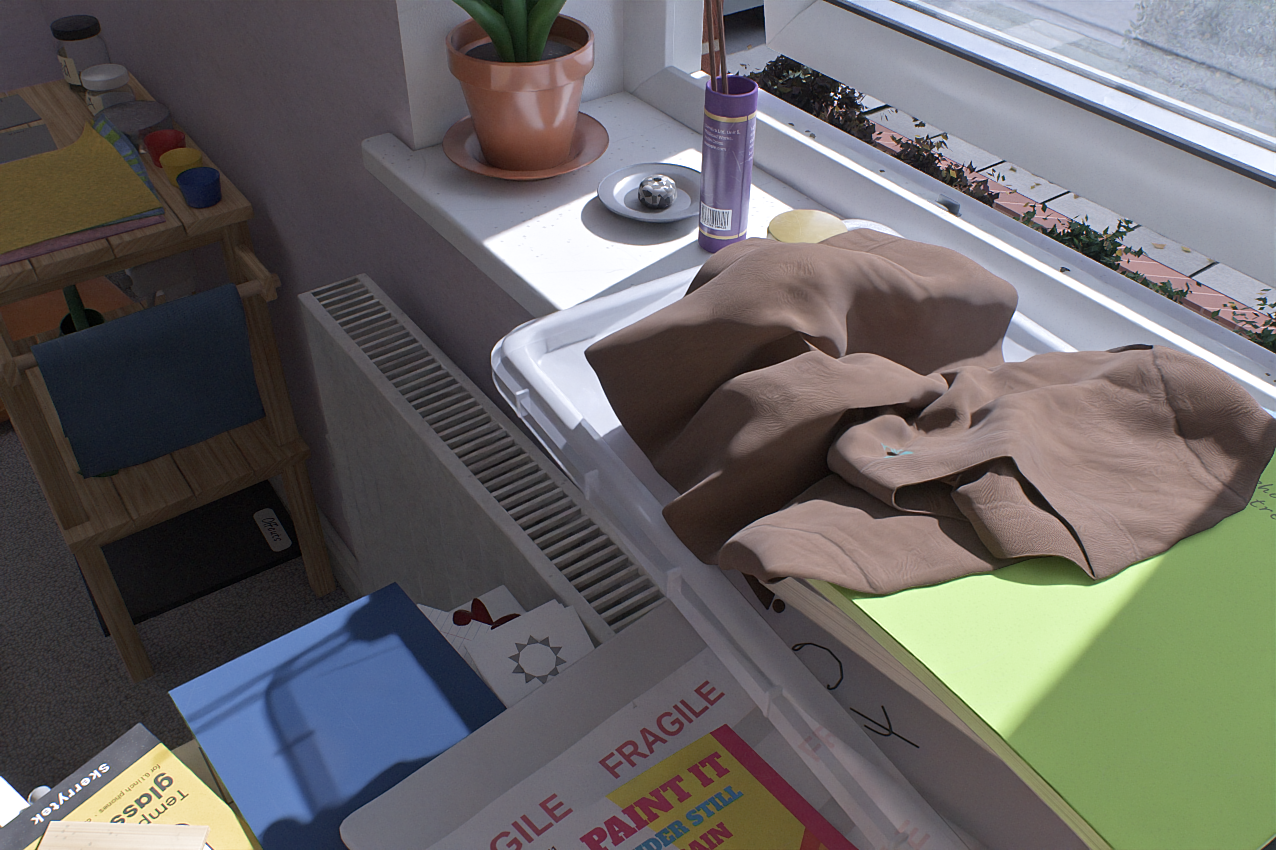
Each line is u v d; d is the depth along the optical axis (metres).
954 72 0.813
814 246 0.552
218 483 1.425
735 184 0.703
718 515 0.505
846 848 0.564
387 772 0.582
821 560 0.419
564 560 0.724
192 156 1.289
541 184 0.812
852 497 0.464
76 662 1.579
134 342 1.185
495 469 0.789
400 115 0.856
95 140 1.326
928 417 0.514
